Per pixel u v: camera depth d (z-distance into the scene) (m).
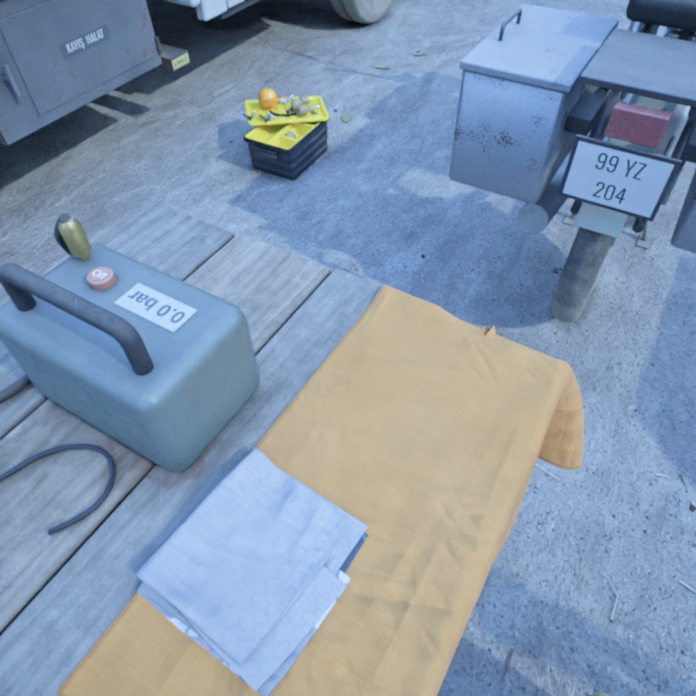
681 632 1.143
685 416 1.486
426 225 2.042
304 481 0.504
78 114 2.638
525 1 3.548
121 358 0.446
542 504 1.328
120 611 0.434
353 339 0.615
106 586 0.447
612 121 1.061
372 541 0.467
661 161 1.063
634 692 1.075
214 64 2.986
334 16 3.418
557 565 1.235
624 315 1.730
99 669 0.407
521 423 0.538
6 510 0.491
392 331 0.622
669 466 1.389
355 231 2.026
